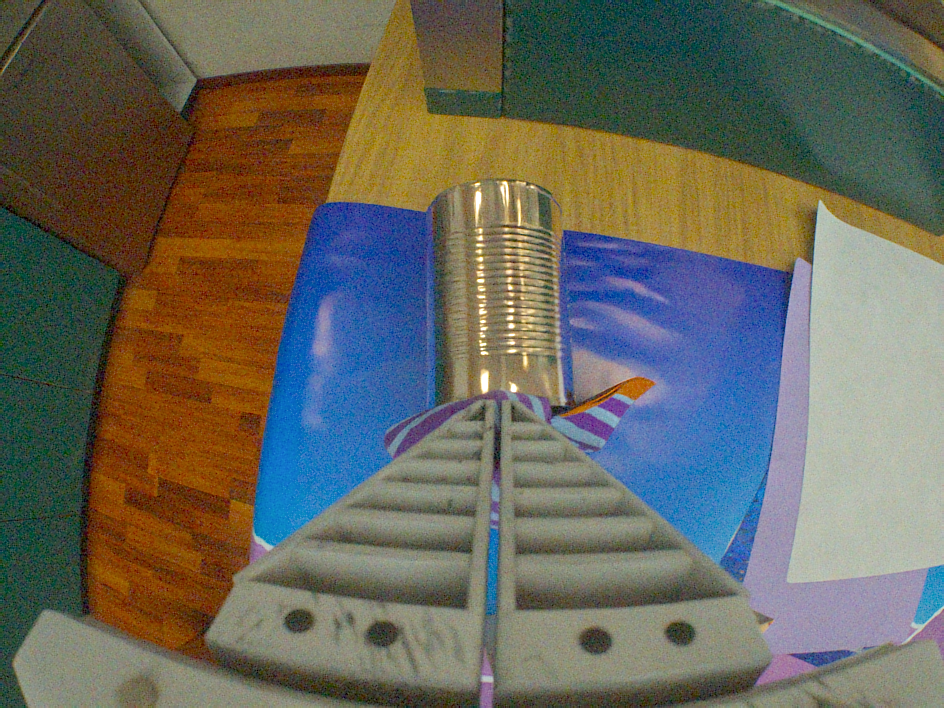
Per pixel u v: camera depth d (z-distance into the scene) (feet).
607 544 0.260
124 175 3.592
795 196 0.962
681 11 0.599
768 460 0.848
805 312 0.894
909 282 0.901
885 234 0.933
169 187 4.354
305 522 0.857
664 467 0.860
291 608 0.189
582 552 0.264
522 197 0.719
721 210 0.960
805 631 0.758
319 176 4.418
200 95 4.813
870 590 0.758
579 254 0.949
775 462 0.842
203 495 3.864
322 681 0.169
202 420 4.000
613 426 0.874
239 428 3.970
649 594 0.231
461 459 0.364
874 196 0.889
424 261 0.958
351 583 0.241
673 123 0.906
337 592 0.245
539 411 0.535
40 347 2.989
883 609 0.741
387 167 1.014
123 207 3.696
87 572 3.721
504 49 0.799
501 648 0.177
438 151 1.016
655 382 0.893
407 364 0.920
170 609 3.648
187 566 3.734
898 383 0.849
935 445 0.807
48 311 3.046
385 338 0.928
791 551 0.801
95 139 3.057
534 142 1.010
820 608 0.765
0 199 2.235
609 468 0.866
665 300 0.923
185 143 4.422
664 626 0.176
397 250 0.960
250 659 0.169
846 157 0.802
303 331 0.935
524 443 0.360
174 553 3.762
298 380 0.913
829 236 0.918
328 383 0.908
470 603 0.199
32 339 2.881
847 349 0.874
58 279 3.118
